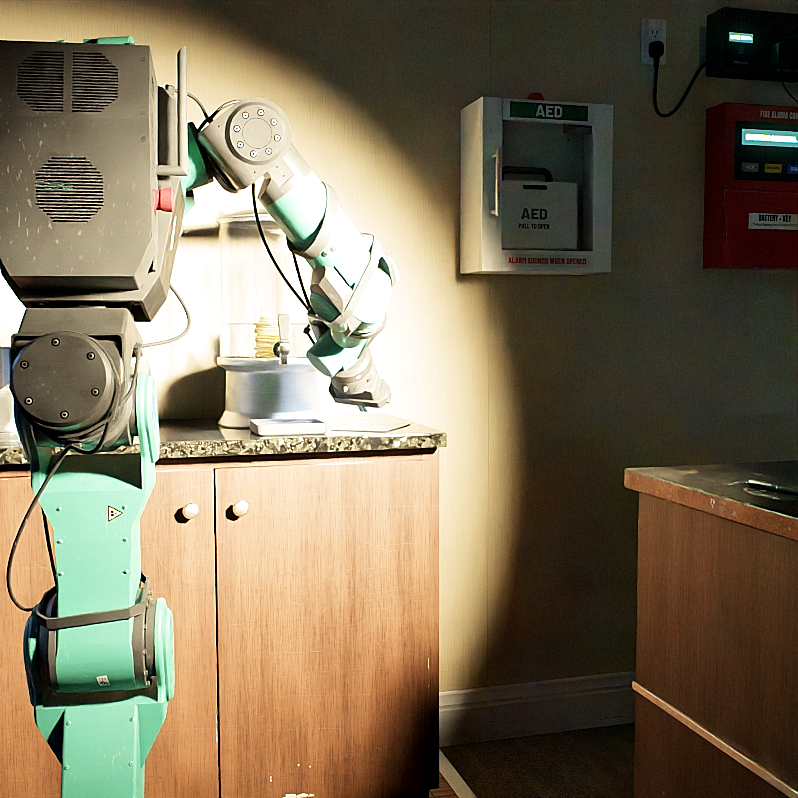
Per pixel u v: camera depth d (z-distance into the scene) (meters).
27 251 1.237
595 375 2.621
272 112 1.366
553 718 2.644
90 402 1.158
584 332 2.603
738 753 1.281
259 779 1.988
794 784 1.184
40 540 1.839
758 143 2.602
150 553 1.896
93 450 1.235
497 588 2.589
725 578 1.307
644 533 1.503
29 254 1.238
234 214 2.068
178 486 1.901
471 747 2.556
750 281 2.729
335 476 1.984
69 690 1.406
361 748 2.042
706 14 2.631
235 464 1.947
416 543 2.042
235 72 2.310
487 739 2.596
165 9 2.257
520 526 2.594
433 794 2.304
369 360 1.849
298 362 2.089
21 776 1.861
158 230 1.337
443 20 2.437
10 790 1.857
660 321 2.662
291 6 2.334
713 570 1.333
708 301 2.697
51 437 1.219
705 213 2.665
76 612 1.383
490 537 2.573
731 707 1.301
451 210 2.479
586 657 2.676
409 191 2.445
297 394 2.112
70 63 1.239
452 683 2.574
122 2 2.231
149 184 1.250
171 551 1.906
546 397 2.587
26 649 1.396
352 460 2.011
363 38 2.386
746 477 1.424
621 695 2.696
